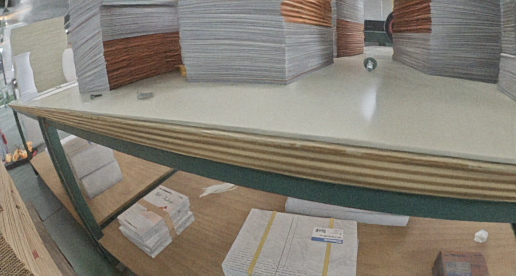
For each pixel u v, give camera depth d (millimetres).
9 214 346
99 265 785
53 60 1256
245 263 547
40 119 569
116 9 368
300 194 197
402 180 116
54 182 1109
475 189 96
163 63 528
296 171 143
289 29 251
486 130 117
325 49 389
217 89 271
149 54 483
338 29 544
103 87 401
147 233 659
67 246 848
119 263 813
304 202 831
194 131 168
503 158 85
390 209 166
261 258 560
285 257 558
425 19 311
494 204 121
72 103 336
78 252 829
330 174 134
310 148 134
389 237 697
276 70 265
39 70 1161
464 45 284
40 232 737
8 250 210
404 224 723
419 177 110
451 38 288
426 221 723
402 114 155
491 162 91
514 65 180
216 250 726
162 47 514
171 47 547
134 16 414
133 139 211
